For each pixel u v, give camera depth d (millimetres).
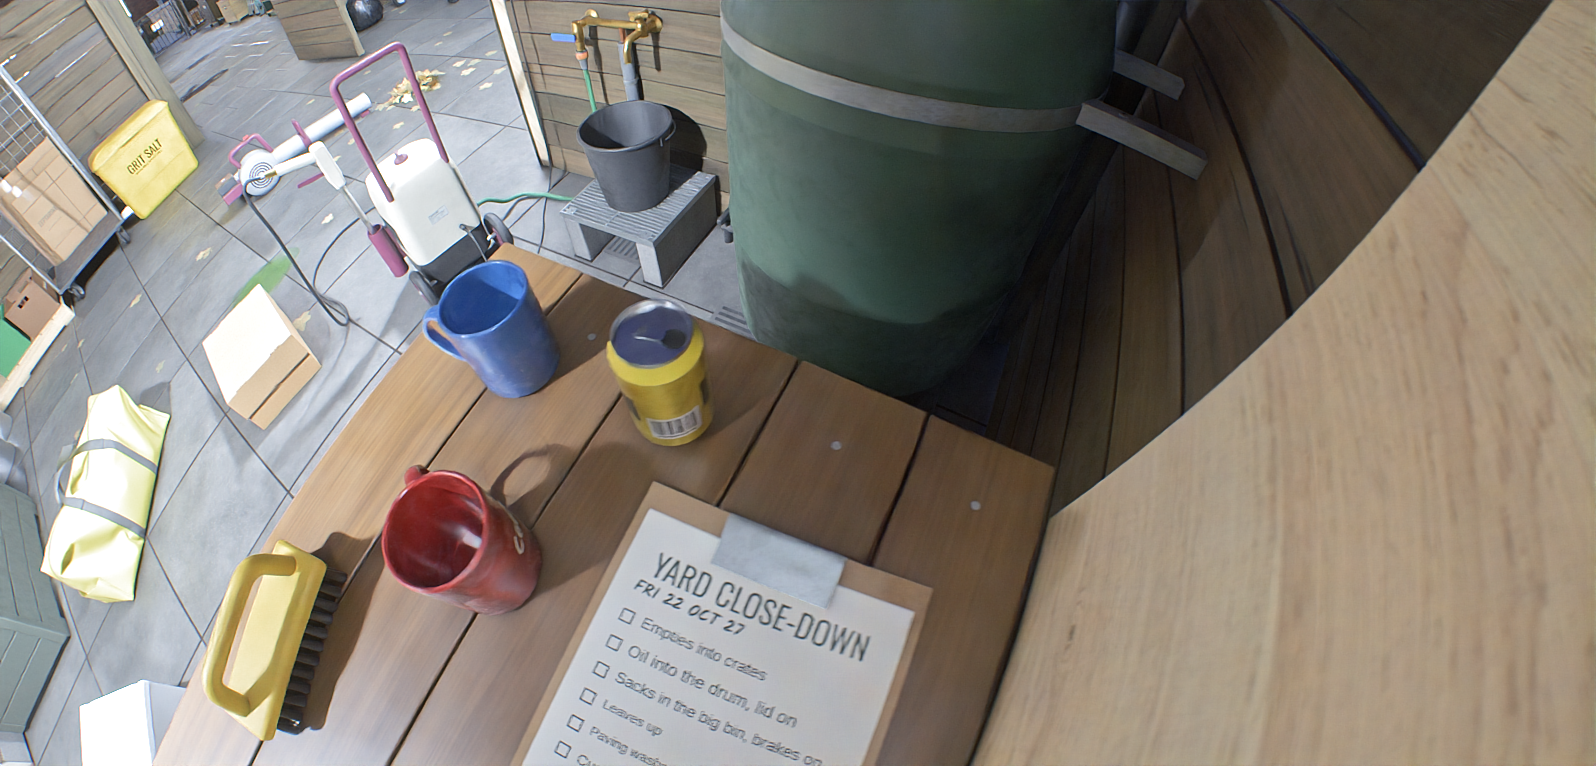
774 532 378
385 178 1300
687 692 330
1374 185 205
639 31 1268
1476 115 69
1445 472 76
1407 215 104
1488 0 91
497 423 437
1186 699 152
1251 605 142
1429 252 93
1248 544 158
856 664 343
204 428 1367
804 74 538
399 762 287
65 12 1145
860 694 332
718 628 354
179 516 1184
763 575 373
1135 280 657
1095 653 238
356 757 283
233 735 266
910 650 349
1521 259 56
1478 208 72
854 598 367
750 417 446
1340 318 138
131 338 1589
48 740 632
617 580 368
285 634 288
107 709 609
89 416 991
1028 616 351
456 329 406
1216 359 384
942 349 927
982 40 454
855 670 340
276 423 1398
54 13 1080
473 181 2018
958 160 565
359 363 1530
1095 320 790
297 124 2055
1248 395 192
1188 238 511
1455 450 74
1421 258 97
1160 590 207
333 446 416
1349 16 222
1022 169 591
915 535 397
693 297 1680
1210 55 527
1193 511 207
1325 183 262
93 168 1604
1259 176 368
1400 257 107
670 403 364
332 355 1546
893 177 604
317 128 2189
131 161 1859
